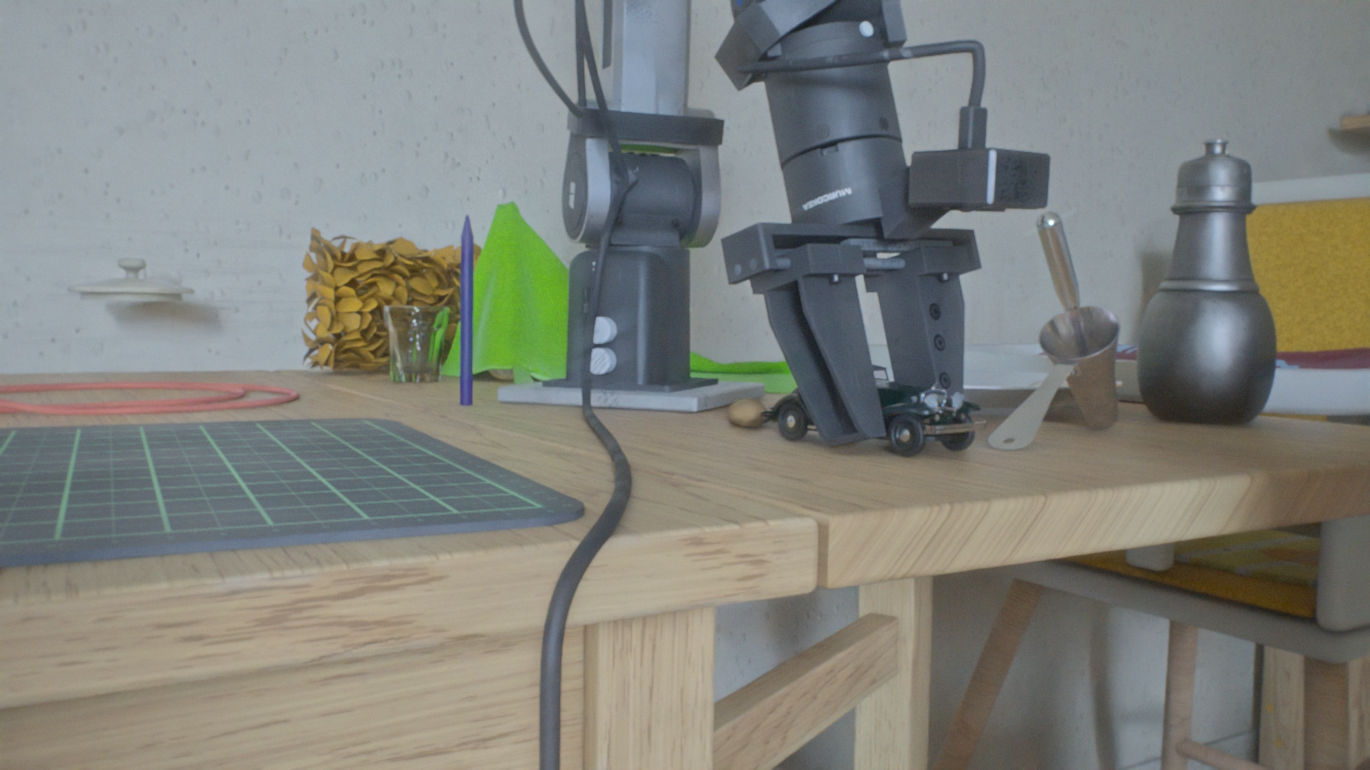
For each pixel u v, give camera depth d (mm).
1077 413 743
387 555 289
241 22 1030
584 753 384
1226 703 1871
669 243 746
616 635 375
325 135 1074
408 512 334
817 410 512
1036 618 1622
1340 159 1936
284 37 1049
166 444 478
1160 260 1711
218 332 1037
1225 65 1760
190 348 1026
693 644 391
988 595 1570
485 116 1153
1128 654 1733
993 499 395
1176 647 1370
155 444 477
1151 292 1705
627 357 717
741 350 1332
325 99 1072
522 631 304
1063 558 1131
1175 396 680
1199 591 1008
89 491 360
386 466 425
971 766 1574
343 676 340
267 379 907
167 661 258
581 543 298
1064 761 1674
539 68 664
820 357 519
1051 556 409
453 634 293
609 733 376
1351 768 1745
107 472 399
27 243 955
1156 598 1029
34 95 951
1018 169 466
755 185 1327
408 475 404
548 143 1191
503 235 1036
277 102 1050
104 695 307
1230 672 1871
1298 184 1293
